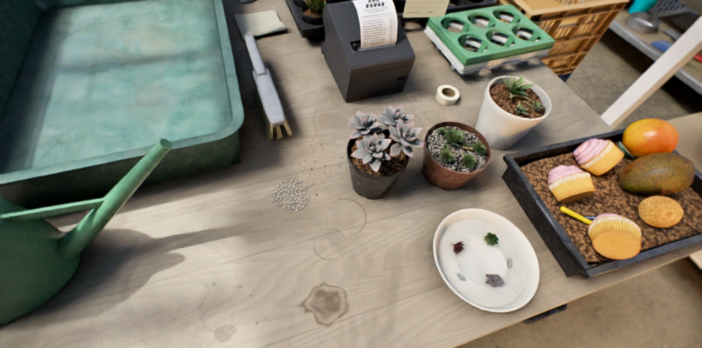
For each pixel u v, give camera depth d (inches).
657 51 74.50
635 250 18.09
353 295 19.14
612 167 23.71
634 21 78.69
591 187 20.03
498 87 24.76
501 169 25.06
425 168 23.43
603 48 88.24
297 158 24.74
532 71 32.45
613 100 75.82
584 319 47.10
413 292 19.39
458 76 31.38
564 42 41.70
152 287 18.84
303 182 23.52
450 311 18.86
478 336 18.16
